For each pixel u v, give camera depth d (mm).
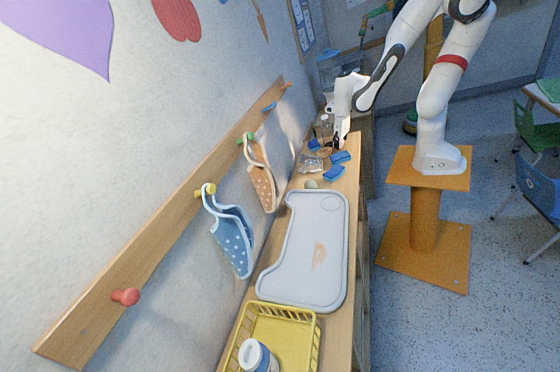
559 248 1163
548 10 1951
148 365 443
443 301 1180
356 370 754
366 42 2528
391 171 1156
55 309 325
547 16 1974
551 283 1072
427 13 704
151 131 480
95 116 386
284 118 1184
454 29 744
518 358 934
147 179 465
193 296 556
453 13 660
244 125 790
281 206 1019
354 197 886
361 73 2197
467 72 2395
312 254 727
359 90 876
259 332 622
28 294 301
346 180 984
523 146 1734
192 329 547
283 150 1145
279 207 1019
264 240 904
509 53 2198
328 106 1067
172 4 551
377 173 2138
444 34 2270
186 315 534
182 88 566
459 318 1103
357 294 938
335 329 560
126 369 406
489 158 1770
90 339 347
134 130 447
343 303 600
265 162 768
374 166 2234
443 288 1224
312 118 1708
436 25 1809
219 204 558
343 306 594
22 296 296
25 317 297
